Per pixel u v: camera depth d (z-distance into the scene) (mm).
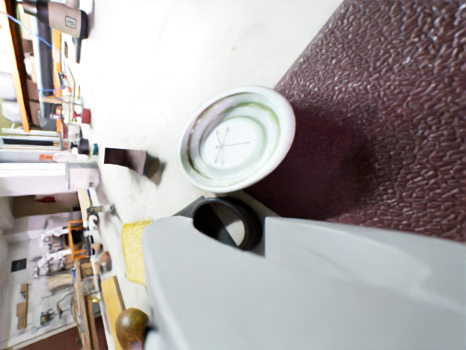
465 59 64
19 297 3632
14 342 3157
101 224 596
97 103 537
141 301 340
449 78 67
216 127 153
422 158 72
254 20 127
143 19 264
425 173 72
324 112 97
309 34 101
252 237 127
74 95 942
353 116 88
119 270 451
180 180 212
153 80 250
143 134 288
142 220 295
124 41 330
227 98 133
